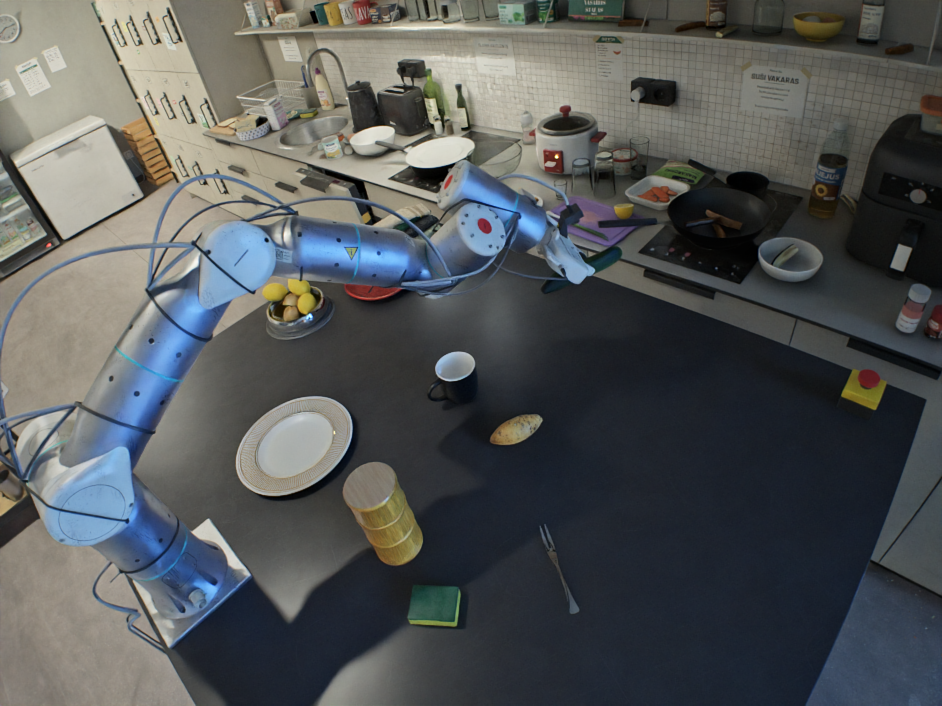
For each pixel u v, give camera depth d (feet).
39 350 11.058
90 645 5.862
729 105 5.332
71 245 15.157
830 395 3.454
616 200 5.687
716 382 3.717
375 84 9.092
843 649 4.630
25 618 6.210
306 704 2.592
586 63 6.182
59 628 6.067
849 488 2.947
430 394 3.834
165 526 2.797
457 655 2.678
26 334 11.705
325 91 9.730
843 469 3.043
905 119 3.912
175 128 13.082
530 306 4.690
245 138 9.499
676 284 4.614
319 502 3.529
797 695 2.242
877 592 4.935
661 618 2.640
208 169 13.056
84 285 12.969
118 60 14.576
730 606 2.614
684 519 3.019
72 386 9.838
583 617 2.717
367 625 2.868
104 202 15.764
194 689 2.709
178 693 5.345
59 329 11.565
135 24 11.065
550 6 5.631
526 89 7.006
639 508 3.121
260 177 9.884
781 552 2.764
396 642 2.775
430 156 6.940
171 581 2.871
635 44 5.636
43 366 10.552
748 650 2.440
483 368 4.212
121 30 11.904
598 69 6.116
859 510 2.836
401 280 3.064
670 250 4.830
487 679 2.567
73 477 2.102
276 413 4.130
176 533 2.867
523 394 3.939
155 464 4.020
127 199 16.241
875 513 2.801
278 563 3.235
